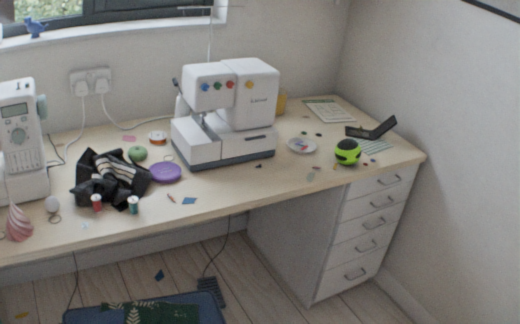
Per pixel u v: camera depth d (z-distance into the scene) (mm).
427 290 1569
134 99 1435
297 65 1718
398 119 1576
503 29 1058
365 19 1611
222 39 1481
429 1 1295
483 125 1218
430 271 1543
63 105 1302
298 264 1667
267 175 1216
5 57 1099
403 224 1652
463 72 1247
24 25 1172
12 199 940
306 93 1828
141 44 1335
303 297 1679
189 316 1055
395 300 1749
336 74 1855
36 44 1123
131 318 1005
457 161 1349
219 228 2005
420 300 1612
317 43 1705
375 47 1601
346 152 1261
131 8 1361
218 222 1979
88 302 1560
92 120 1391
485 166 1240
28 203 972
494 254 1245
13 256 811
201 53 1471
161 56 1398
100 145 1263
